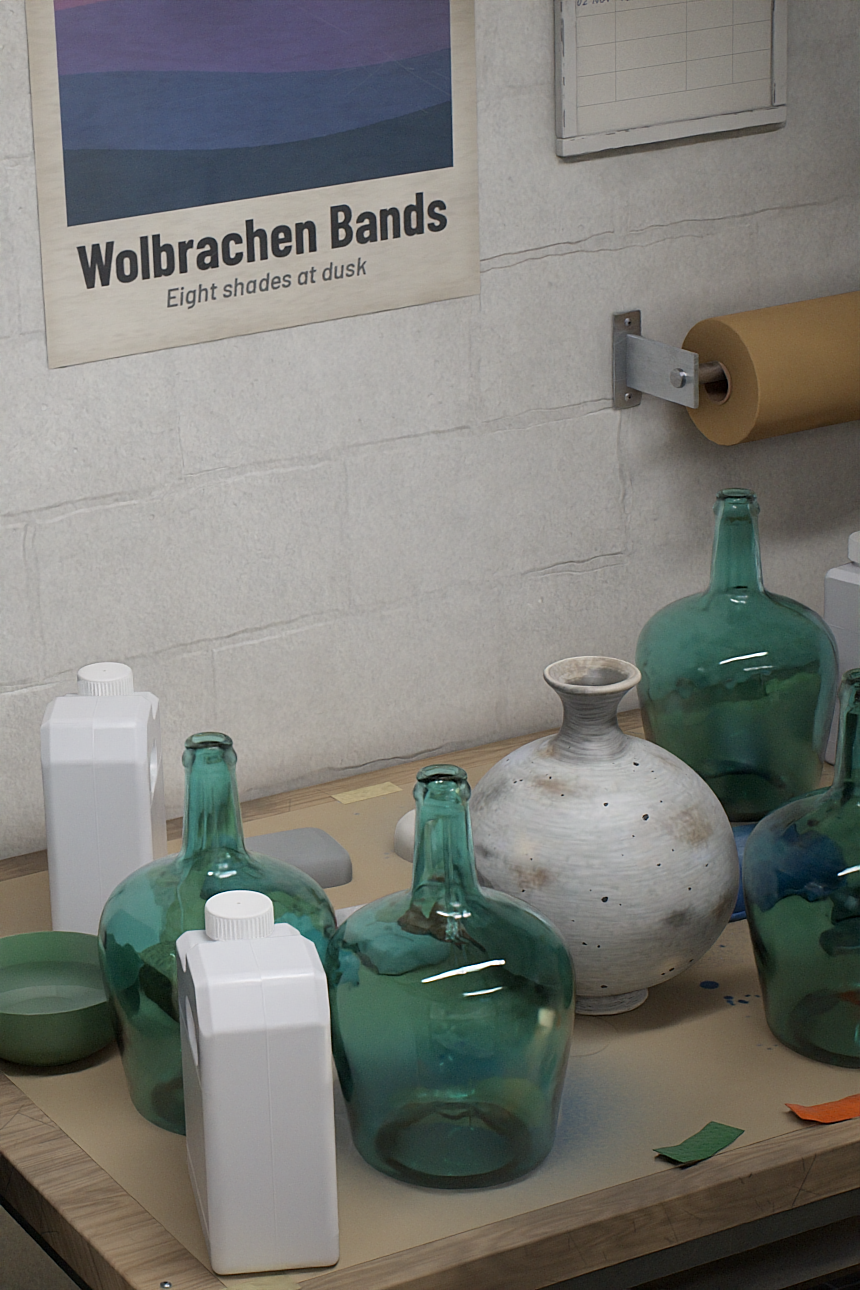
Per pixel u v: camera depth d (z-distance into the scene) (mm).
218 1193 1940
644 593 2862
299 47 2574
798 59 2790
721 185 2788
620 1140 2099
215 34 2538
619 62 2700
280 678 2717
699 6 2721
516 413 2755
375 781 2750
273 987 1913
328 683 2740
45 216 2513
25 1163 2122
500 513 2773
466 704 2808
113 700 2404
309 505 2687
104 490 2598
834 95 2817
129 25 2504
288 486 2673
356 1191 2055
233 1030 1908
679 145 2759
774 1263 3133
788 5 2772
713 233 2797
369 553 2725
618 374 2786
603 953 2199
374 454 2702
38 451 2563
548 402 2766
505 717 2830
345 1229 2009
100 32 2495
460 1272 1965
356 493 2704
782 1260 3137
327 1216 1948
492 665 2810
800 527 2921
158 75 2525
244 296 2609
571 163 2715
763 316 2721
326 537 2702
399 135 2634
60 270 2531
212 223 2579
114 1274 1987
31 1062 2239
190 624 2665
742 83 2760
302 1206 1945
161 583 2643
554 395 2767
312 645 2723
